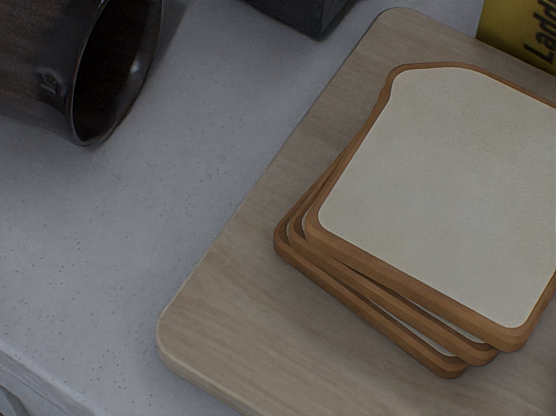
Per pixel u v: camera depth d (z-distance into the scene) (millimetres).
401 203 433
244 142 515
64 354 461
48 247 486
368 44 523
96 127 506
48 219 493
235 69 537
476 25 552
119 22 519
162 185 503
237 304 453
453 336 419
